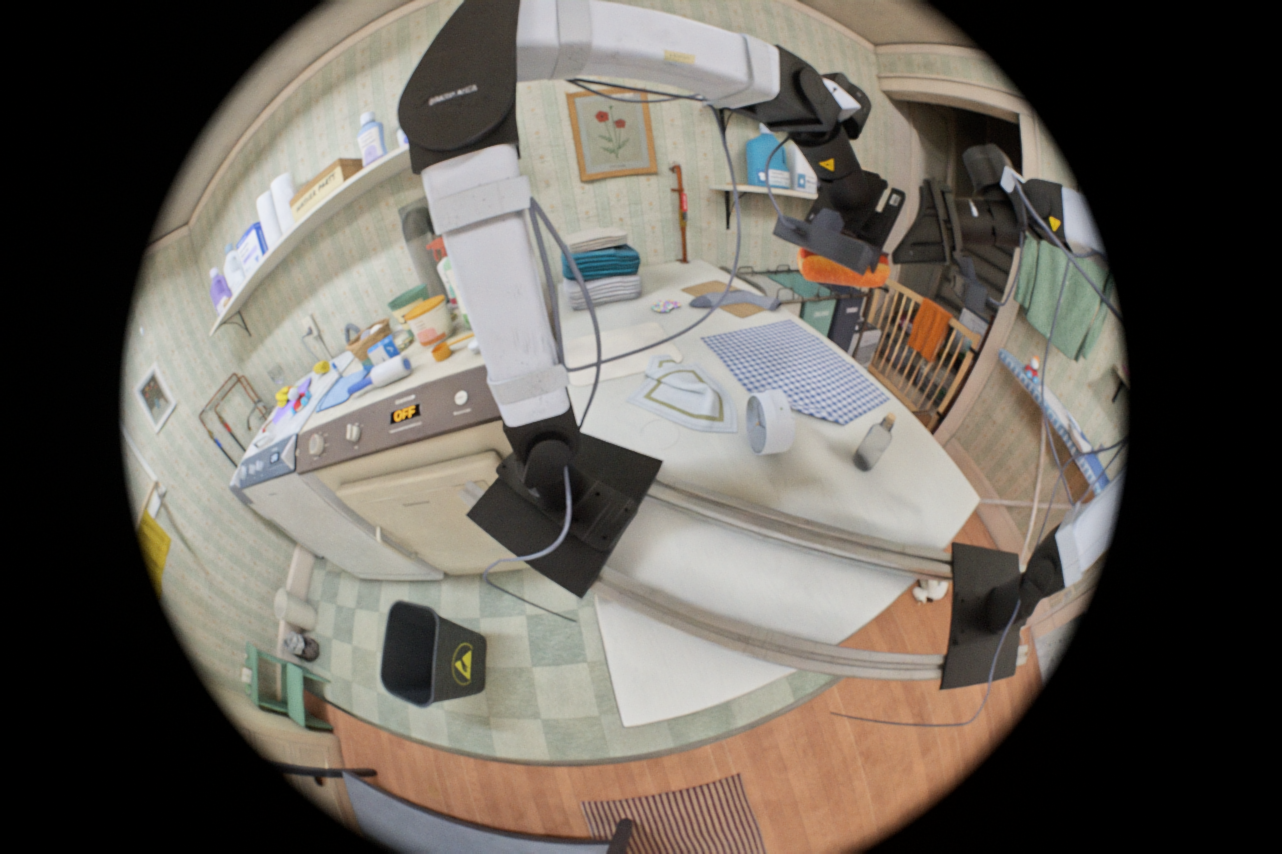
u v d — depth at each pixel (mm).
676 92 656
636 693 190
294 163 320
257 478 419
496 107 80
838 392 453
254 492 432
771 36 402
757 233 1123
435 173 98
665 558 301
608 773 428
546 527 310
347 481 554
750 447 400
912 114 498
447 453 576
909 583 192
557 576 265
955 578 142
